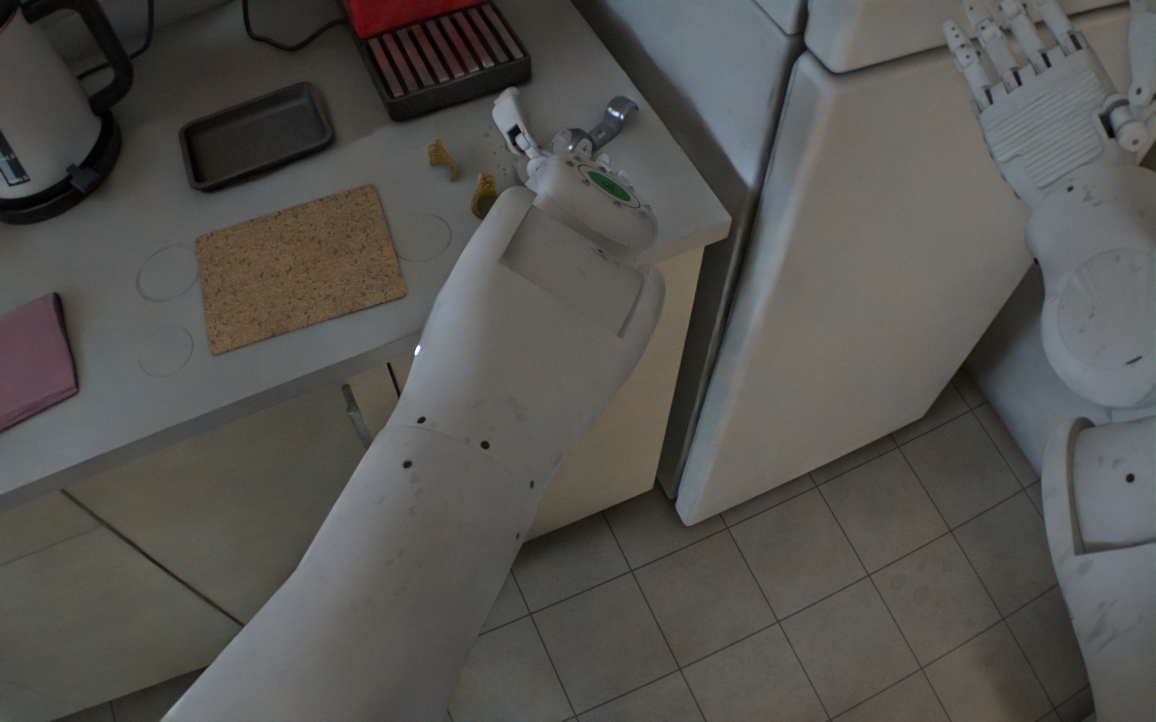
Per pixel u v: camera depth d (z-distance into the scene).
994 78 0.736
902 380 1.378
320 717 0.284
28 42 0.733
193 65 0.961
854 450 1.666
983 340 1.659
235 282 0.791
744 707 1.430
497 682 1.467
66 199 0.840
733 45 0.771
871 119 0.715
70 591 0.947
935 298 1.135
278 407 0.820
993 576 1.523
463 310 0.385
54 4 0.730
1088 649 0.305
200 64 0.961
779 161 0.777
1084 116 0.385
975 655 1.450
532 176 0.561
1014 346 1.570
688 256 0.900
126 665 1.205
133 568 0.964
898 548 1.562
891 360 1.268
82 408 0.731
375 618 0.311
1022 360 1.561
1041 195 0.399
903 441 1.672
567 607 1.531
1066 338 0.334
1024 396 1.589
